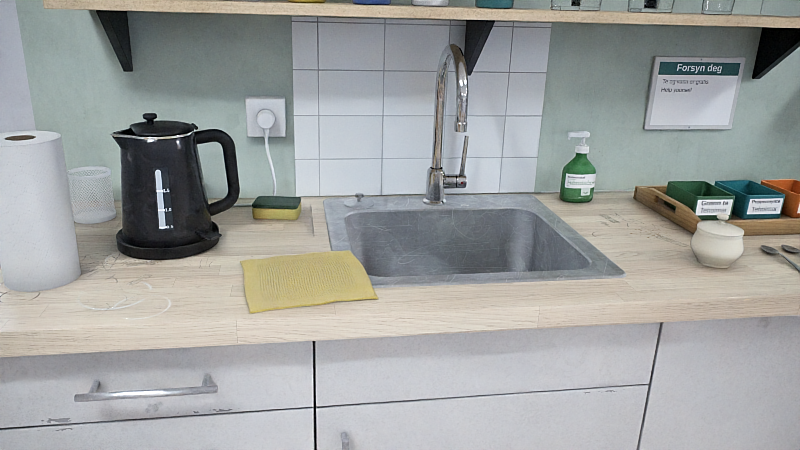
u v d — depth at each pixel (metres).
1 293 0.991
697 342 1.127
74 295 0.992
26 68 1.324
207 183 1.462
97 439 1.007
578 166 1.496
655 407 1.161
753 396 1.189
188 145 1.127
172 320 0.927
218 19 1.350
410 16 1.177
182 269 1.096
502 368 1.081
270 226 1.309
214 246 1.198
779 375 1.182
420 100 1.470
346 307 0.981
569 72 1.507
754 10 1.527
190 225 1.147
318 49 1.398
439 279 1.083
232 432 1.041
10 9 1.284
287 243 1.224
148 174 1.099
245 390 1.018
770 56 1.520
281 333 0.950
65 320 0.918
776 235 1.349
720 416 1.193
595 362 1.107
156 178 1.101
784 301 1.076
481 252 1.486
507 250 1.494
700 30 1.523
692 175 1.650
